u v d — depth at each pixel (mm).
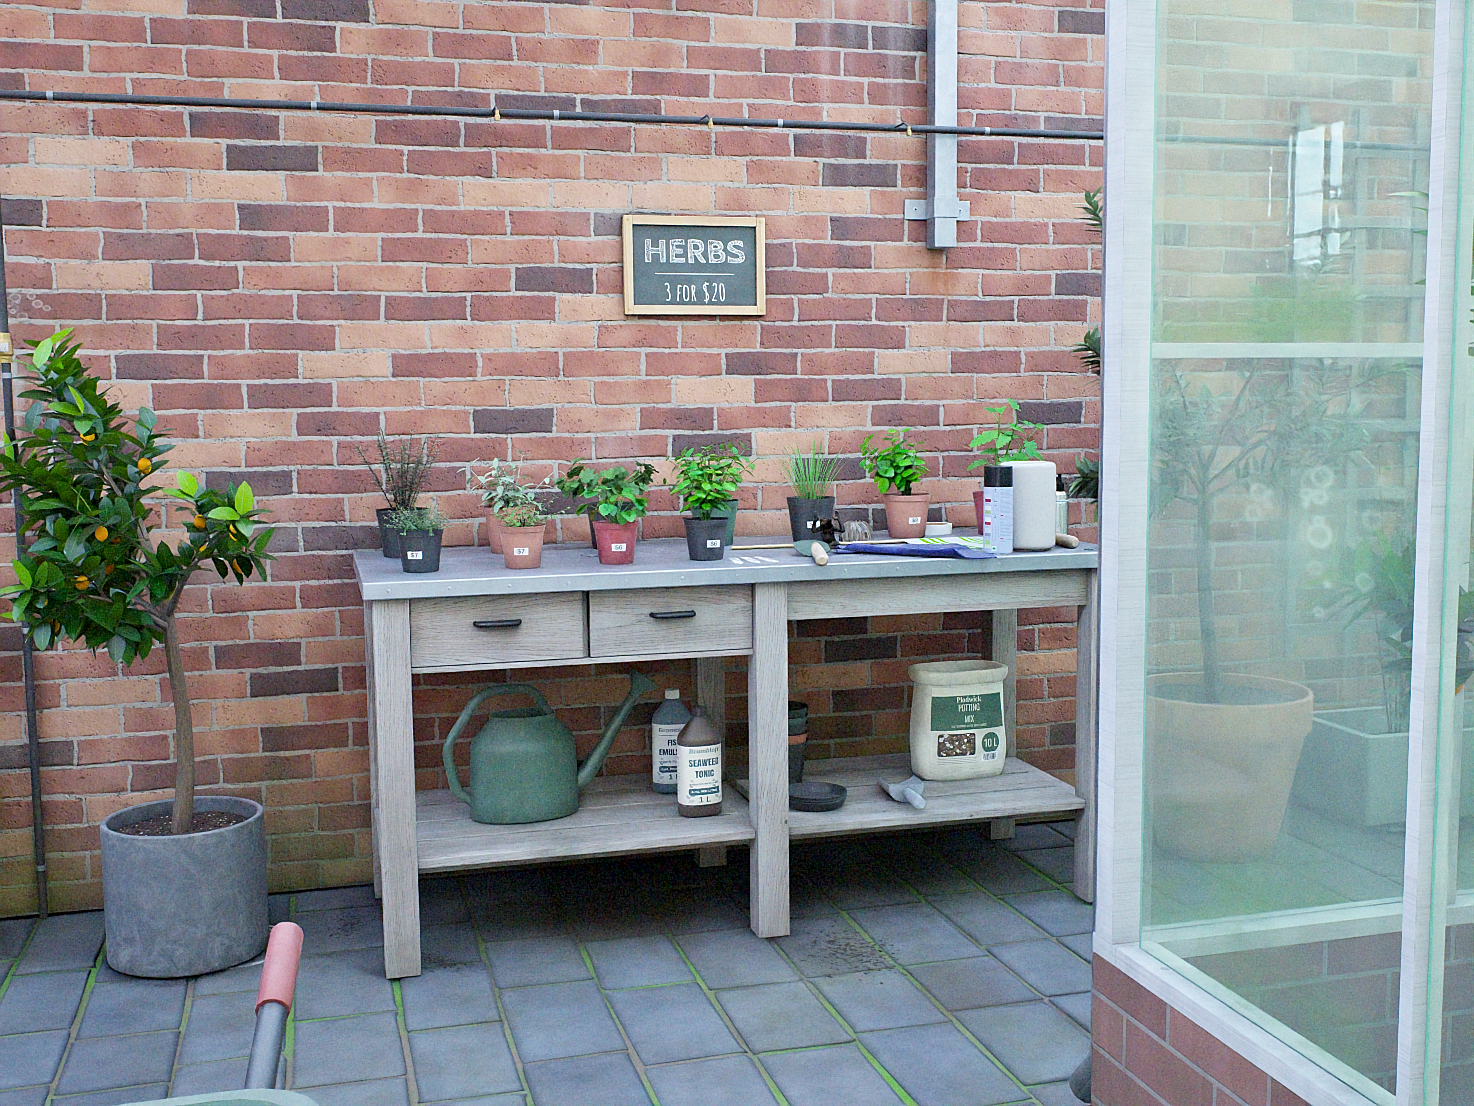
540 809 3439
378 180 3628
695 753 3448
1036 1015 2956
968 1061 2760
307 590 3678
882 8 3916
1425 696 1683
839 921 3493
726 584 3303
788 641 4019
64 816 3582
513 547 3266
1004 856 3961
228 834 3207
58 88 3425
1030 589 3499
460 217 3687
